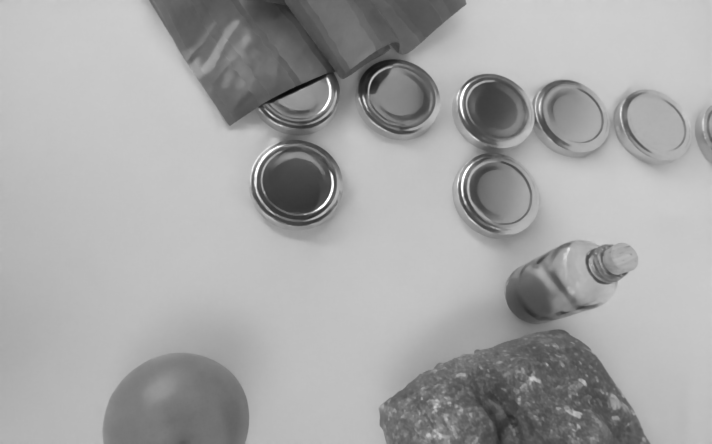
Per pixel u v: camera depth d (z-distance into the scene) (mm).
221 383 282
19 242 339
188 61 391
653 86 463
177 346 337
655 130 437
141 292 343
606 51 466
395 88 408
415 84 412
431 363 360
